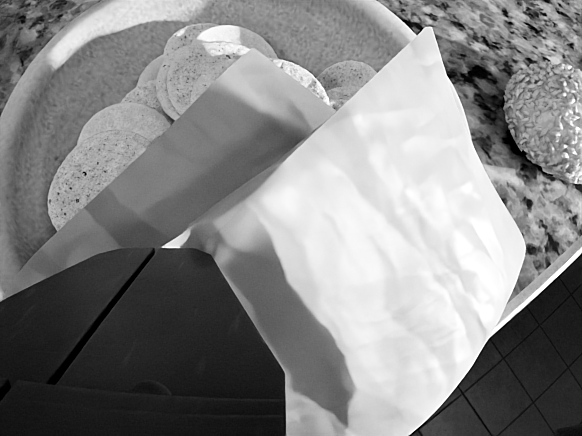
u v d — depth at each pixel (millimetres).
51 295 88
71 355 67
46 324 75
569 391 1055
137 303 86
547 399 1046
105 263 107
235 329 77
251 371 65
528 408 1037
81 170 188
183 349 70
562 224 268
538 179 279
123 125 221
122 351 68
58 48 214
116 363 65
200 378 63
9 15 312
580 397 1049
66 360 65
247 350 71
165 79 209
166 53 222
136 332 75
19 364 62
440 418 1024
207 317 81
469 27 326
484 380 1062
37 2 317
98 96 234
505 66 313
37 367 62
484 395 1048
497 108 298
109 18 226
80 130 227
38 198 199
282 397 59
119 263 107
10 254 171
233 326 78
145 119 223
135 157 190
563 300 1147
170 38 225
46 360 64
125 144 193
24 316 78
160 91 206
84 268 103
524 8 342
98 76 233
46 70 211
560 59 322
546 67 284
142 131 222
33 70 208
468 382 1059
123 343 71
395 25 221
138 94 236
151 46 244
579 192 277
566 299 1149
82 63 227
